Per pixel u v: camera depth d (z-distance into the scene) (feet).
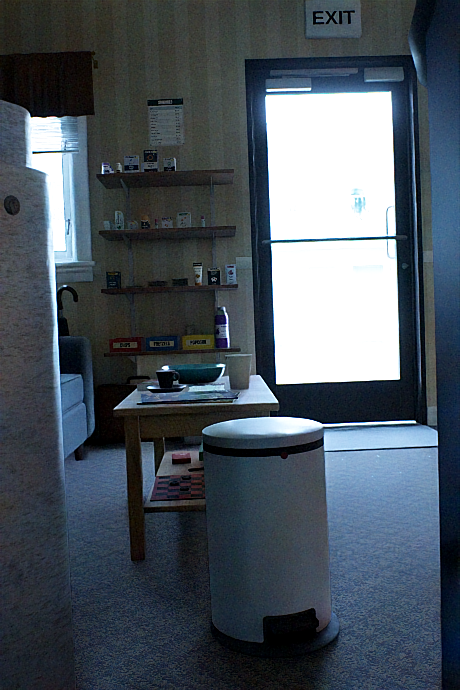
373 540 6.501
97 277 12.587
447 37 0.665
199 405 6.068
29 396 2.975
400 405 13.127
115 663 4.336
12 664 2.872
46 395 3.063
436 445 10.778
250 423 4.806
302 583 4.461
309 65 12.646
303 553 4.463
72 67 11.917
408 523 6.974
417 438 11.437
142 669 4.249
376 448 10.736
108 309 12.613
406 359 13.092
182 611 5.084
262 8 12.443
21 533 2.926
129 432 6.142
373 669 4.142
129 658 4.395
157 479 7.200
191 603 5.222
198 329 12.654
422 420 12.788
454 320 0.681
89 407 10.587
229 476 4.465
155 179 11.811
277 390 13.075
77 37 12.410
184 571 5.893
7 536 2.862
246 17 12.445
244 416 6.190
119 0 12.396
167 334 12.649
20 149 3.074
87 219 12.481
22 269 2.949
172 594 5.407
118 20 12.410
